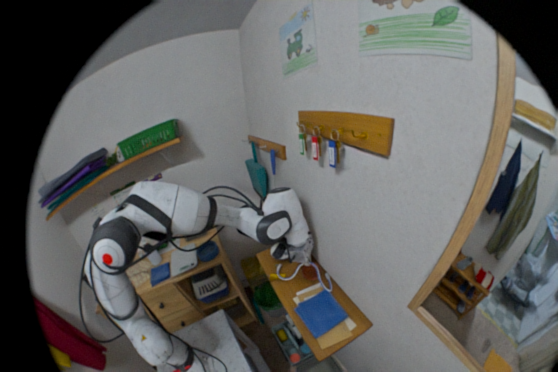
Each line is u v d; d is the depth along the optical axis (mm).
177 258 877
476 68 88
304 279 703
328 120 364
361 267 502
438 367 308
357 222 449
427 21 89
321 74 323
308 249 623
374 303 501
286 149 644
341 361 1058
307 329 544
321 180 522
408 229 314
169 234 310
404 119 228
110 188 659
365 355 681
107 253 187
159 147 575
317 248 730
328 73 305
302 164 583
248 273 1402
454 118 157
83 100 263
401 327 415
